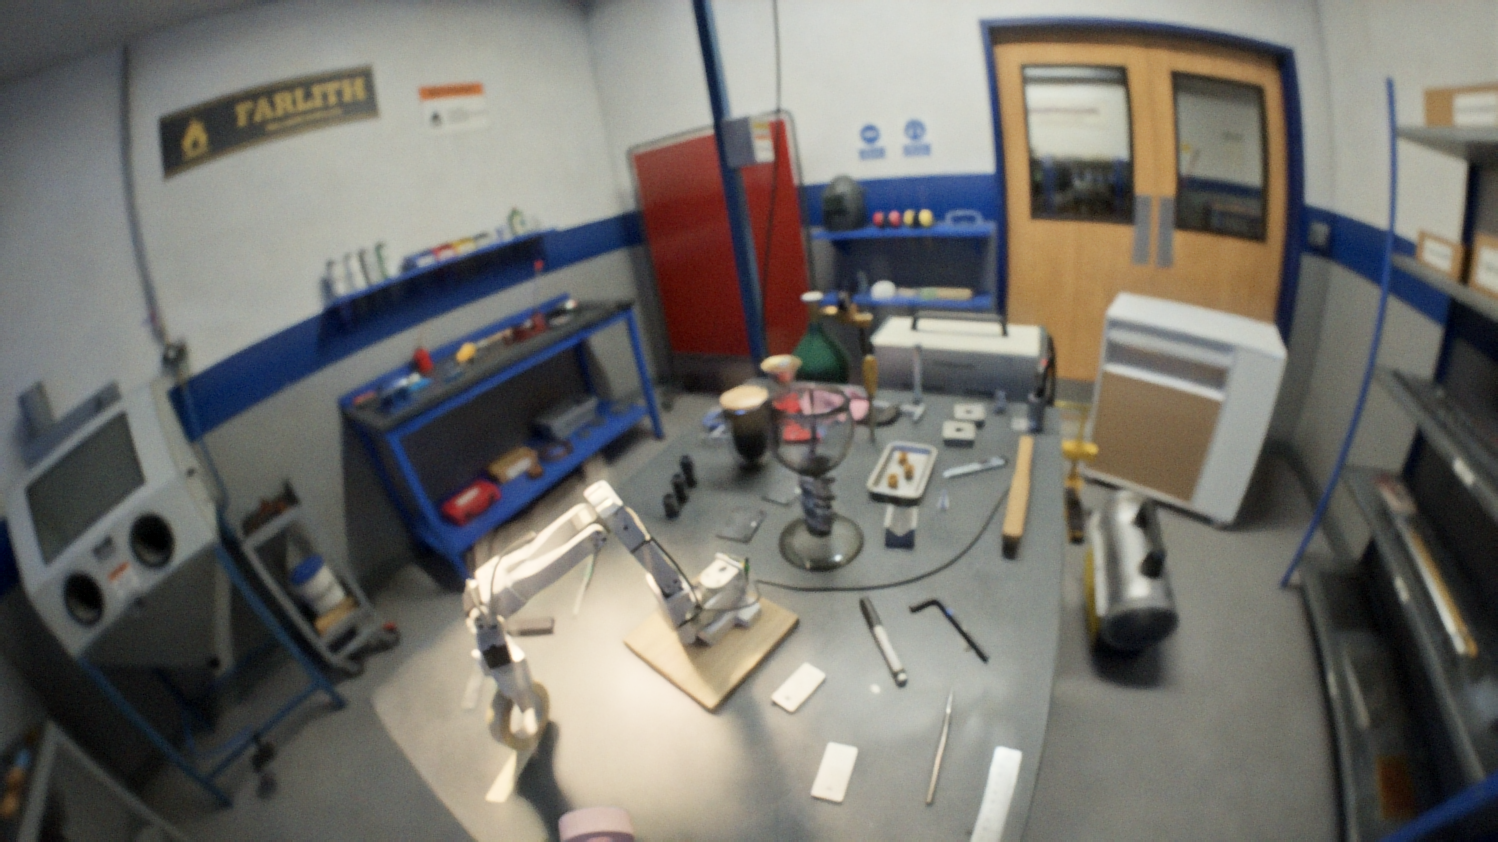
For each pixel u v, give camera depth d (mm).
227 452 1352
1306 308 1276
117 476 867
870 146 2173
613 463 2790
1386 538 502
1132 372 1589
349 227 1715
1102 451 1783
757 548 738
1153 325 1424
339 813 931
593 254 3022
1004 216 2071
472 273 2321
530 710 493
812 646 558
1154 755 825
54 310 546
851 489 830
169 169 906
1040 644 480
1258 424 1171
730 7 2121
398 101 1749
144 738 741
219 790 776
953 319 1129
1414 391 446
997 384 1056
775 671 534
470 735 478
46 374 541
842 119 2183
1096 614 1202
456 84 1978
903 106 2002
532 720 484
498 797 404
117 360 865
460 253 2065
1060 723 1031
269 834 758
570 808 396
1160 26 1161
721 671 531
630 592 689
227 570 1005
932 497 769
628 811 393
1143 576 1043
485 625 392
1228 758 689
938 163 2059
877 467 841
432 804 1033
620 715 502
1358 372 943
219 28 843
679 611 516
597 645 604
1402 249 553
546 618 641
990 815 325
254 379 1443
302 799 937
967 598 572
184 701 981
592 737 477
